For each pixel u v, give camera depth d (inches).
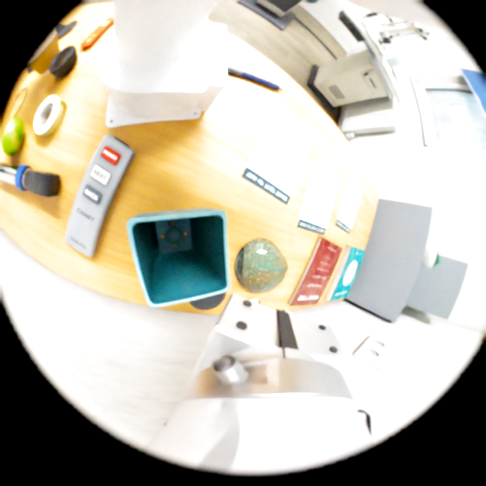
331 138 13.76
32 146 2.47
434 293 14.52
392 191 37.52
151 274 6.19
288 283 13.49
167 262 7.47
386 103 39.25
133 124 6.20
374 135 46.23
